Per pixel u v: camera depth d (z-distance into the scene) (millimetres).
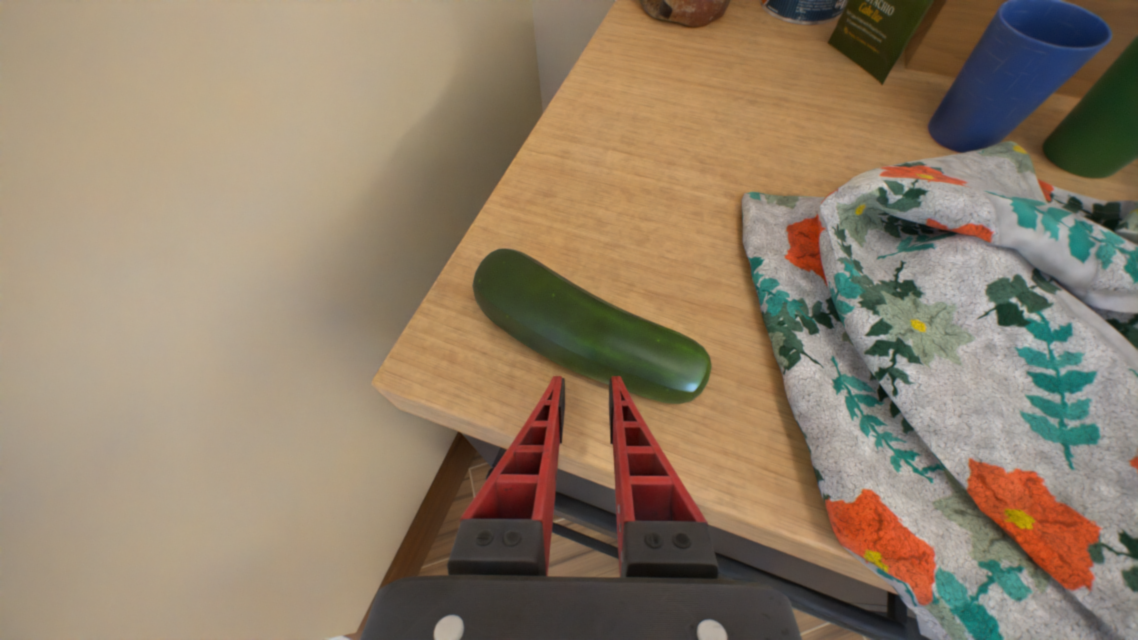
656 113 385
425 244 558
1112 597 171
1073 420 211
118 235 259
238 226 325
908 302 247
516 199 336
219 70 284
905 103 387
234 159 308
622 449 145
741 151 359
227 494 384
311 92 349
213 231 309
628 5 478
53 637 288
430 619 90
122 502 304
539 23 655
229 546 402
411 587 96
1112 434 204
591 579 98
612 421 174
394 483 662
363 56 386
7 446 240
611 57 429
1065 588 181
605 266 303
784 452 239
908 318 241
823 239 264
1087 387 213
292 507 467
